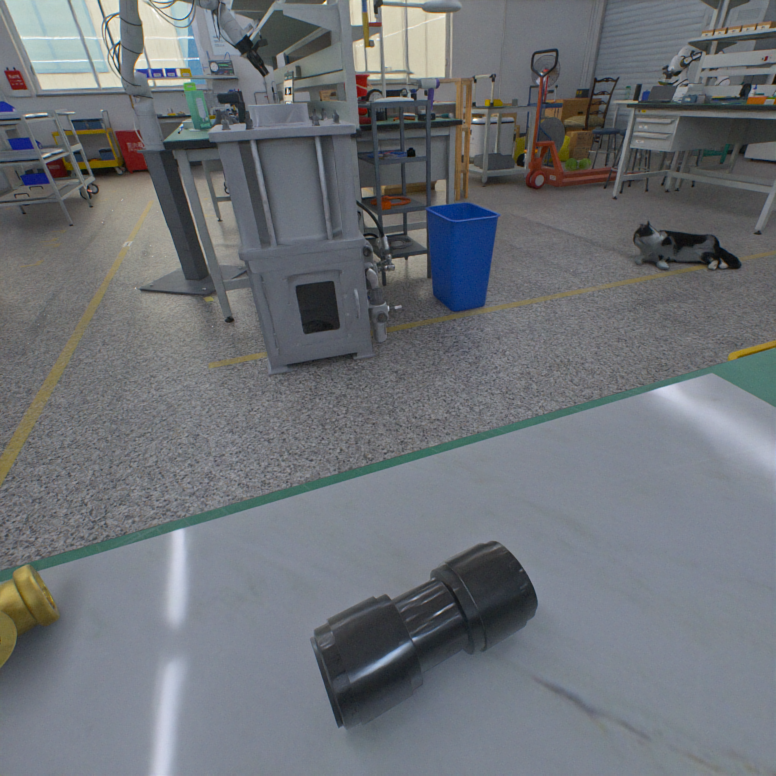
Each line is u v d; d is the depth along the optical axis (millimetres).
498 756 98
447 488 164
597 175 4816
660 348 1814
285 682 112
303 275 1575
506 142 5984
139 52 2005
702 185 4593
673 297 2238
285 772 97
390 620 101
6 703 110
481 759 97
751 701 105
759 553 137
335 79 1961
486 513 154
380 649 96
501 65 8225
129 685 112
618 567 135
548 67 7945
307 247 1517
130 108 6680
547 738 100
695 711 104
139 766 98
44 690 112
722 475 165
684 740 99
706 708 104
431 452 184
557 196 4373
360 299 1678
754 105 2899
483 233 1979
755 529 145
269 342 1664
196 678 113
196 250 2585
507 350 1842
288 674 113
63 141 4330
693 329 1943
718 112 3149
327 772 96
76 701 110
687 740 99
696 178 3972
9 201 3813
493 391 1596
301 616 126
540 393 1576
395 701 97
